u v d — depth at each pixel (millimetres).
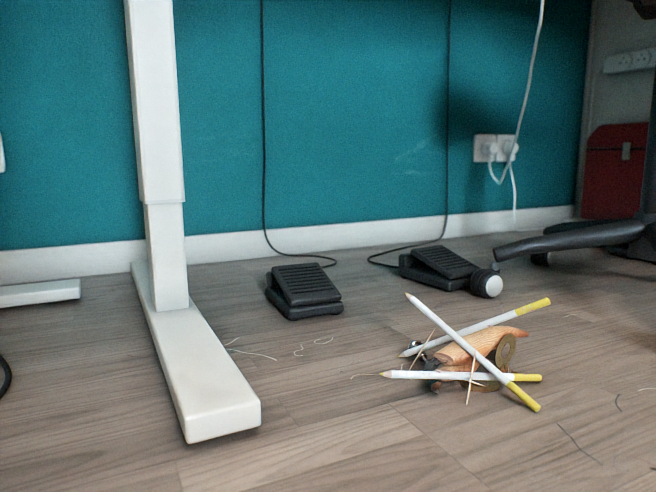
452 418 478
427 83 1362
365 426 465
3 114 950
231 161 1160
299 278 811
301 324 745
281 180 1223
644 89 1469
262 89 1148
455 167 1455
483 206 1530
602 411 487
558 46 1552
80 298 890
